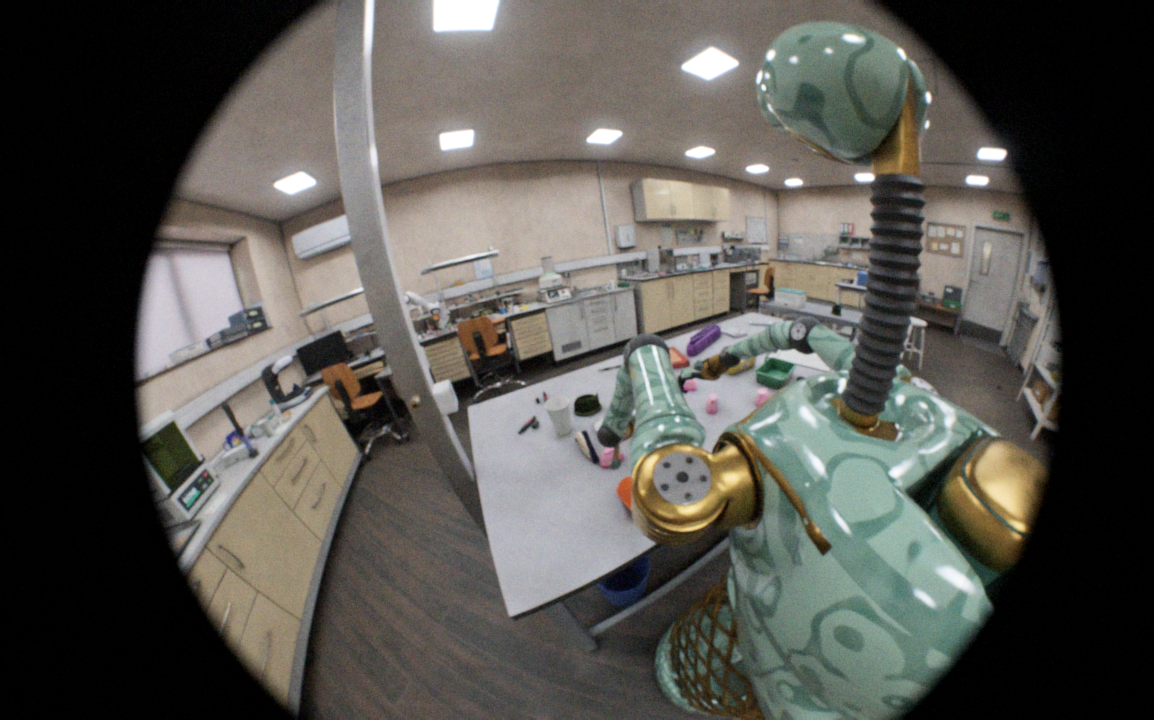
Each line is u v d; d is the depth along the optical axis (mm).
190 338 680
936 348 2237
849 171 2811
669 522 179
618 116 1939
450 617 861
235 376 983
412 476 1795
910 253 108
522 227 3103
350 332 2385
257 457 771
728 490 186
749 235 5062
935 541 60
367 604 833
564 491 639
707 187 3800
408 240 2516
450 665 652
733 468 195
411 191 2327
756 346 521
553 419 823
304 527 907
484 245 2967
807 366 1002
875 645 55
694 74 1241
